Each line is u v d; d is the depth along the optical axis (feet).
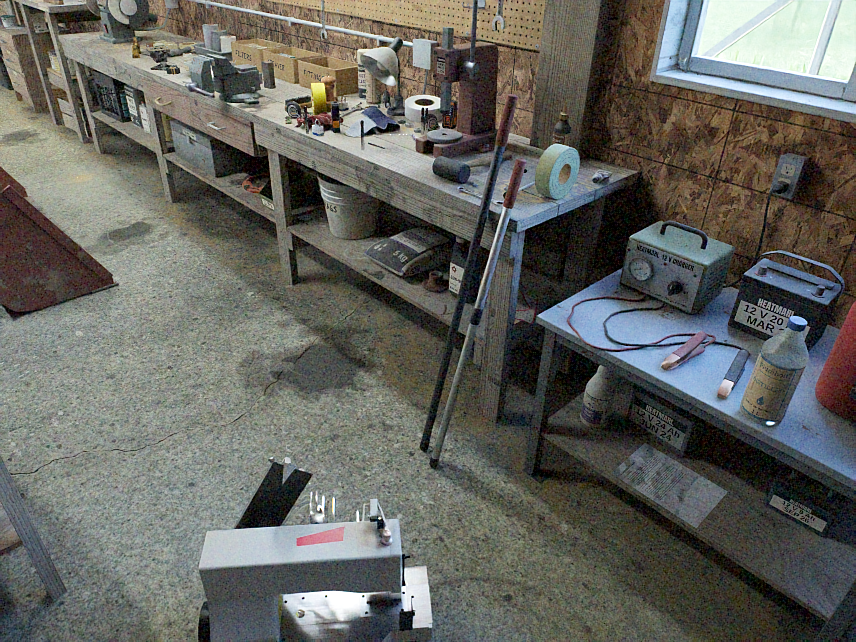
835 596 4.626
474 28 6.262
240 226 11.314
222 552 4.302
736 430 4.463
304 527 4.497
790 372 4.019
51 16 13.614
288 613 4.746
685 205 6.446
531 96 7.357
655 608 5.184
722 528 5.140
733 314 5.280
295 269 9.468
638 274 5.660
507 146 7.303
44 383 7.457
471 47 6.364
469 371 7.855
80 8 13.389
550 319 5.380
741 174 5.918
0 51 20.828
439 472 6.416
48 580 5.001
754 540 5.044
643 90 6.330
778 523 5.193
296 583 4.371
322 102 7.998
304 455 6.572
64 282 8.878
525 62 7.246
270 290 9.422
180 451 6.575
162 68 10.420
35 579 5.265
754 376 4.219
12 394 7.272
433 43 8.058
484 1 7.243
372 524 4.534
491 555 5.590
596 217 6.664
